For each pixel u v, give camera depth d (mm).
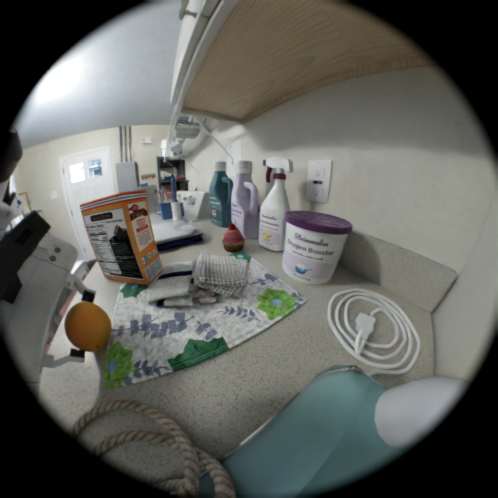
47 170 763
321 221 225
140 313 163
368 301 190
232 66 173
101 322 99
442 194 98
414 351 82
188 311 183
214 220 603
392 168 166
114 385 64
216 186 534
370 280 240
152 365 100
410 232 166
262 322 172
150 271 231
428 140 88
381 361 92
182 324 160
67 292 249
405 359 77
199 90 255
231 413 71
